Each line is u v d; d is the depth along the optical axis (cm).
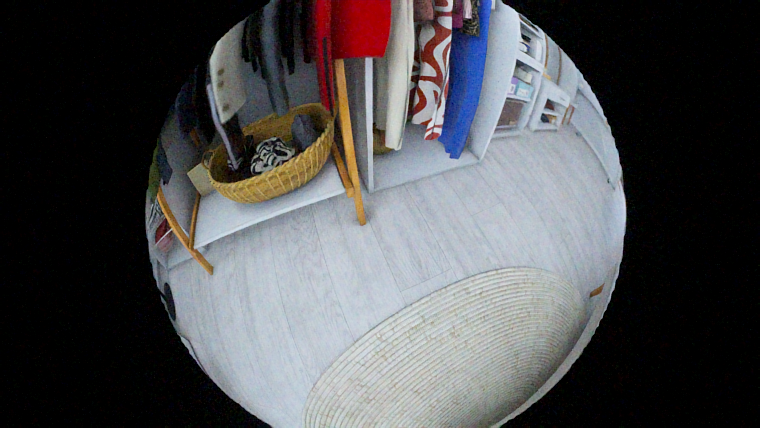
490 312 56.6
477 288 61.8
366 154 66.8
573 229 75.6
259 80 69.2
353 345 51.1
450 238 72.7
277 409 30.6
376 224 75.0
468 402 37.1
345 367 46.7
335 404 37.9
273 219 74.5
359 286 62.5
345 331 54.2
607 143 100.9
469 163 93.2
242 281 59.3
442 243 71.6
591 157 137.2
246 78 63.3
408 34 32.3
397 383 44.2
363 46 29.4
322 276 63.7
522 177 93.2
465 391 40.6
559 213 81.2
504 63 51.3
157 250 39.8
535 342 47.1
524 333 50.1
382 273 65.2
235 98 17.3
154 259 38.8
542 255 68.2
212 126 21.9
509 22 29.9
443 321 56.0
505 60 49.8
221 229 51.9
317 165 54.4
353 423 33.3
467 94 59.9
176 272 52.3
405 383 44.2
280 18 21.8
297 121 57.8
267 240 69.4
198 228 51.0
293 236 71.0
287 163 45.9
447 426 30.4
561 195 88.9
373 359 48.9
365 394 41.5
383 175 85.7
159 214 34.7
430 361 48.4
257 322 51.8
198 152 56.1
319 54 25.2
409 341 52.7
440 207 80.0
